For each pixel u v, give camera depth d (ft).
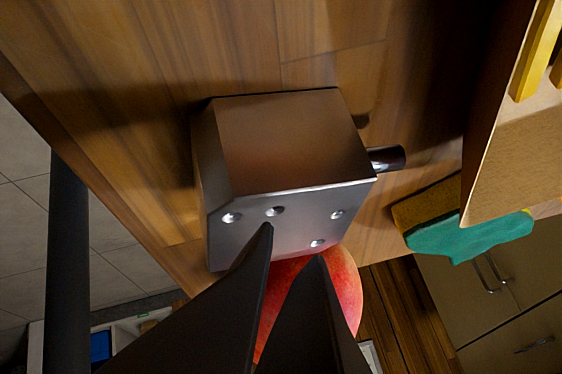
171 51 0.445
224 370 0.214
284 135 0.496
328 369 0.285
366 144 0.690
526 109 0.717
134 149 0.560
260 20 0.439
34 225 4.942
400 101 0.615
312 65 0.512
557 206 1.220
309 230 0.553
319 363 0.297
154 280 7.186
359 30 0.484
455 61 0.571
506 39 0.421
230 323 0.245
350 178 0.475
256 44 0.464
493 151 0.737
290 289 0.410
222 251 0.541
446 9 0.489
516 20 0.383
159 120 0.526
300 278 0.405
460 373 6.602
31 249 5.371
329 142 0.500
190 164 0.618
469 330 4.914
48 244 1.832
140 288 7.329
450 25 0.512
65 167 2.011
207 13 0.417
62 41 0.404
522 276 3.592
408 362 6.727
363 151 0.499
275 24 0.448
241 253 0.371
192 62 0.463
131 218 0.702
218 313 0.246
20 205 4.561
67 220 1.868
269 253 0.347
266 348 0.380
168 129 0.544
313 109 0.525
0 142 3.739
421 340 6.881
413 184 0.860
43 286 6.337
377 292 7.392
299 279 0.405
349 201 0.510
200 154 0.493
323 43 0.487
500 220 0.925
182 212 0.727
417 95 0.613
